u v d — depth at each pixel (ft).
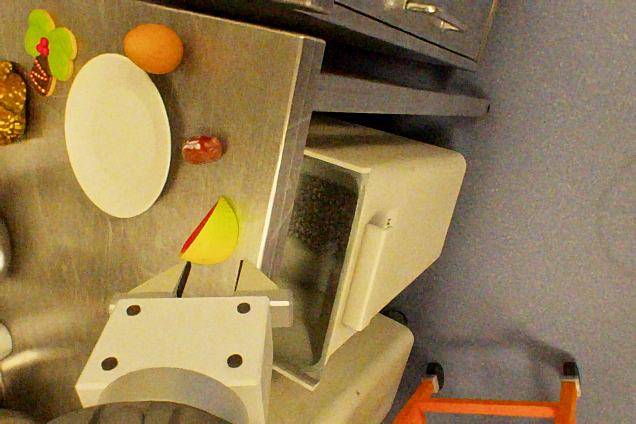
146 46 1.395
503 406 3.549
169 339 0.667
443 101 2.816
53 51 1.825
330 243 3.071
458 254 4.219
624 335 3.663
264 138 1.430
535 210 3.842
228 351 0.648
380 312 4.707
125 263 1.861
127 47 1.395
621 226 3.559
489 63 3.841
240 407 0.605
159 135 1.597
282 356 2.443
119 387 0.570
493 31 3.789
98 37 1.731
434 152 3.353
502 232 3.999
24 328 2.341
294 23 2.245
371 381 3.396
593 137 3.559
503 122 3.858
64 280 2.096
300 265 3.177
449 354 4.411
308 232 3.179
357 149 2.683
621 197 3.529
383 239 2.189
